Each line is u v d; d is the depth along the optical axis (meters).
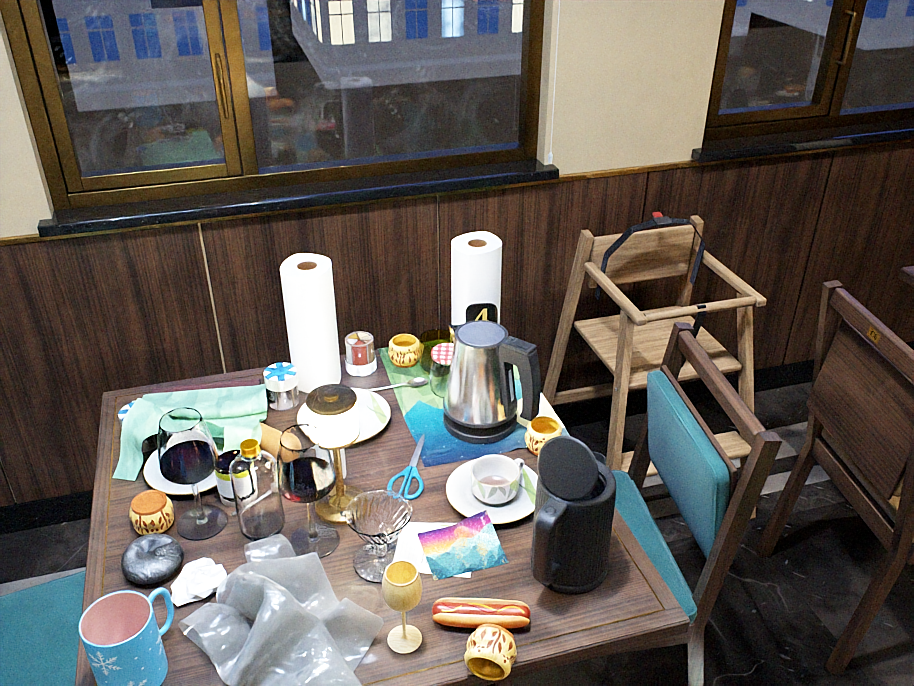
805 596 2.296
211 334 2.364
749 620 2.229
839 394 1.992
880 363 1.860
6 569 2.387
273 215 2.238
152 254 2.199
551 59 2.249
